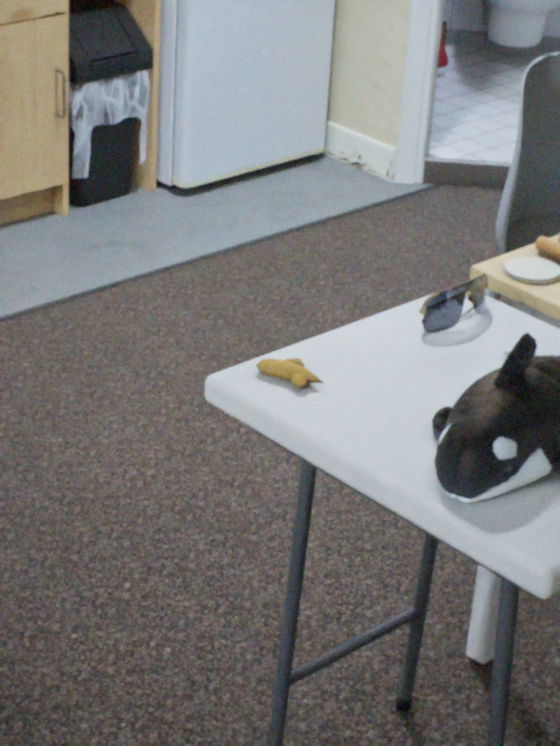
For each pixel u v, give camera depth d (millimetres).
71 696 2795
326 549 3228
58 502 3321
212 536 3245
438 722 2790
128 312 4097
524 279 2564
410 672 2770
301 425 2174
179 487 3396
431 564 2665
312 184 4926
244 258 4424
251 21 4676
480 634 2901
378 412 2216
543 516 2011
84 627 2965
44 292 4170
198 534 3248
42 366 3824
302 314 4143
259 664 2900
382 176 4997
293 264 4408
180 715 2768
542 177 3571
